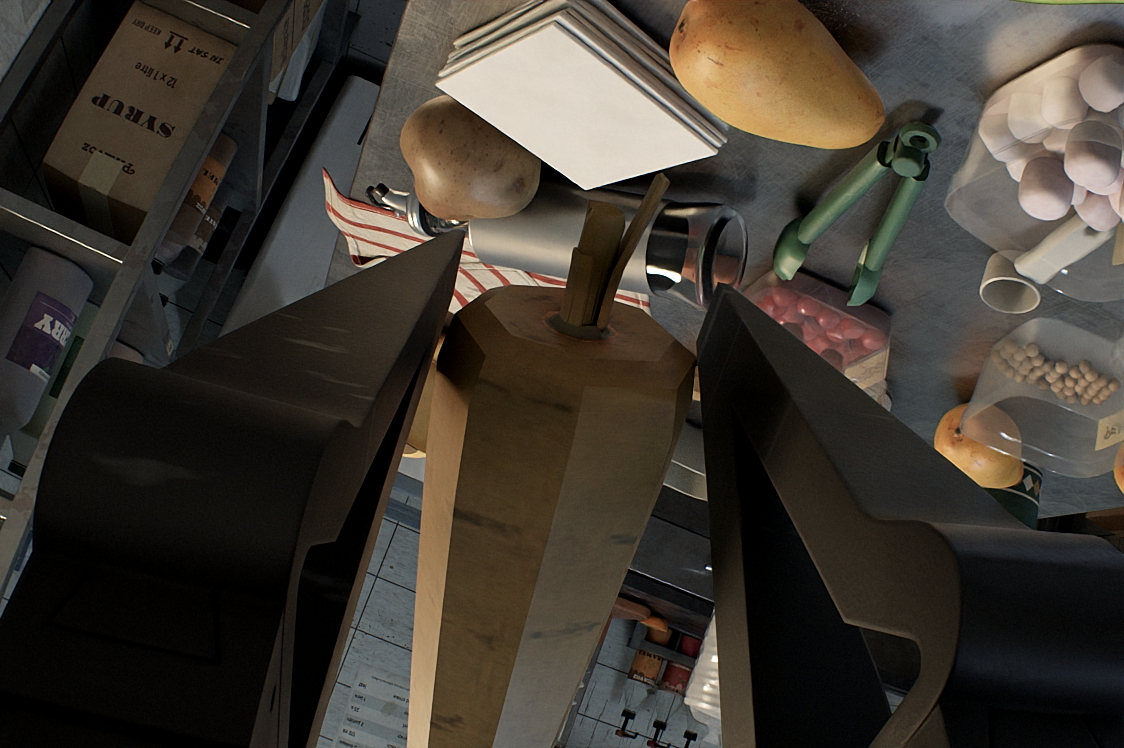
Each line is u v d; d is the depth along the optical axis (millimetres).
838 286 758
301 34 1857
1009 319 706
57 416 1278
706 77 477
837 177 627
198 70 1482
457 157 658
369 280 120
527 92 597
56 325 1419
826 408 117
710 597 2465
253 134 1795
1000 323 716
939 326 756
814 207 669
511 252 737
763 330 133
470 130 655
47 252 1424
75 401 73
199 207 1800
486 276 979
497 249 742
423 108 668
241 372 94
